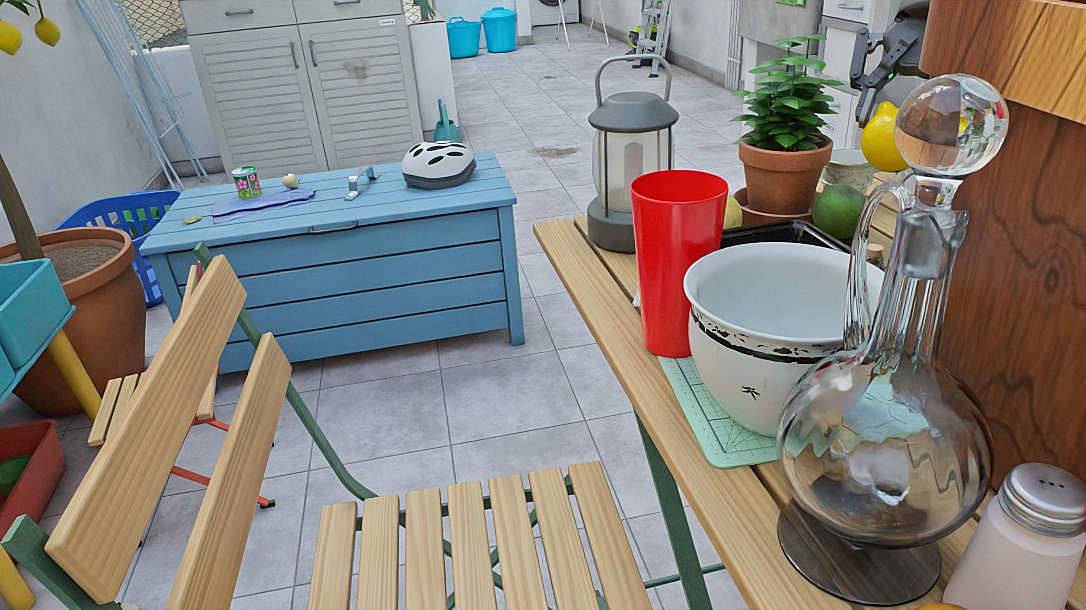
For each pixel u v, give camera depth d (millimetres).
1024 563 341
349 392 1876
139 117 3062
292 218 1768
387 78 3268
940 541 445
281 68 3150
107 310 1767
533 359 1962
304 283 1811
